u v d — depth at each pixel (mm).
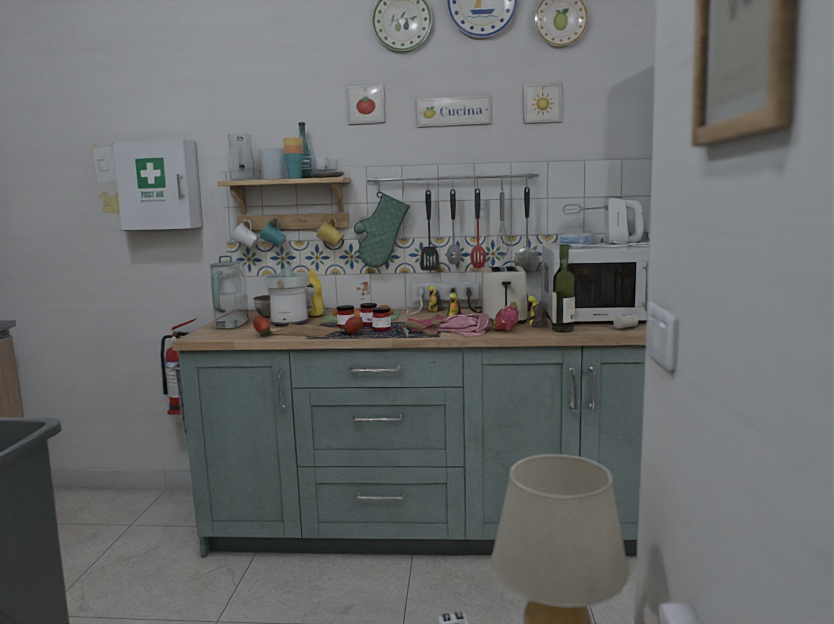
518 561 933
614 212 2470
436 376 2206
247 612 2088
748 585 655
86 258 2833
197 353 2247
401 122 2641
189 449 2315
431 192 2675
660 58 918
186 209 2625
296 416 2265
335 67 2618
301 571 2315
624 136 2594
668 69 884
